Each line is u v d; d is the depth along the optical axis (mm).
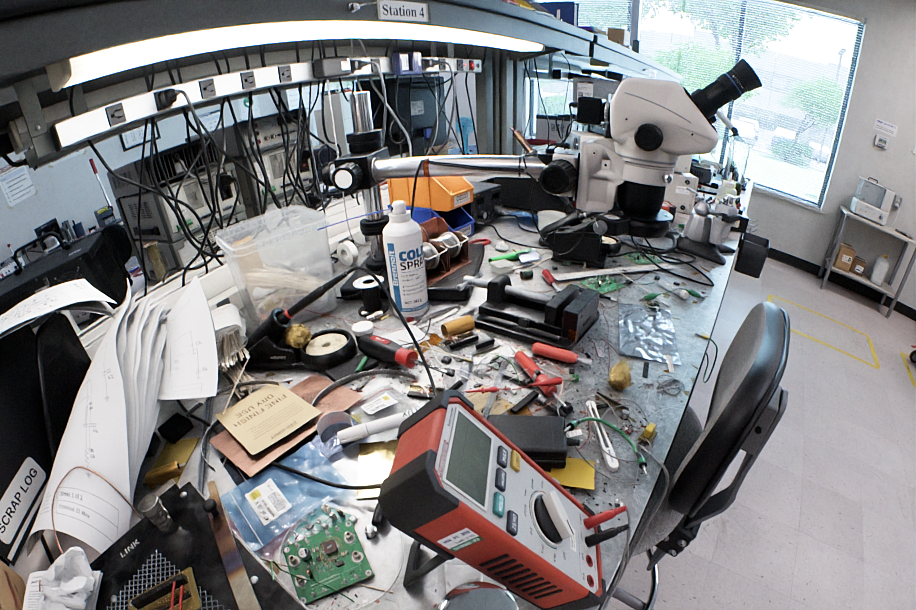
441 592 390
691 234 966
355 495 470
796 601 1158
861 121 2024
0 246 1685
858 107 1965
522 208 1237
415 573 377
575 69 2065
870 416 1770
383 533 436
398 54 764
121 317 430
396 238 631
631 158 529
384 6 476
